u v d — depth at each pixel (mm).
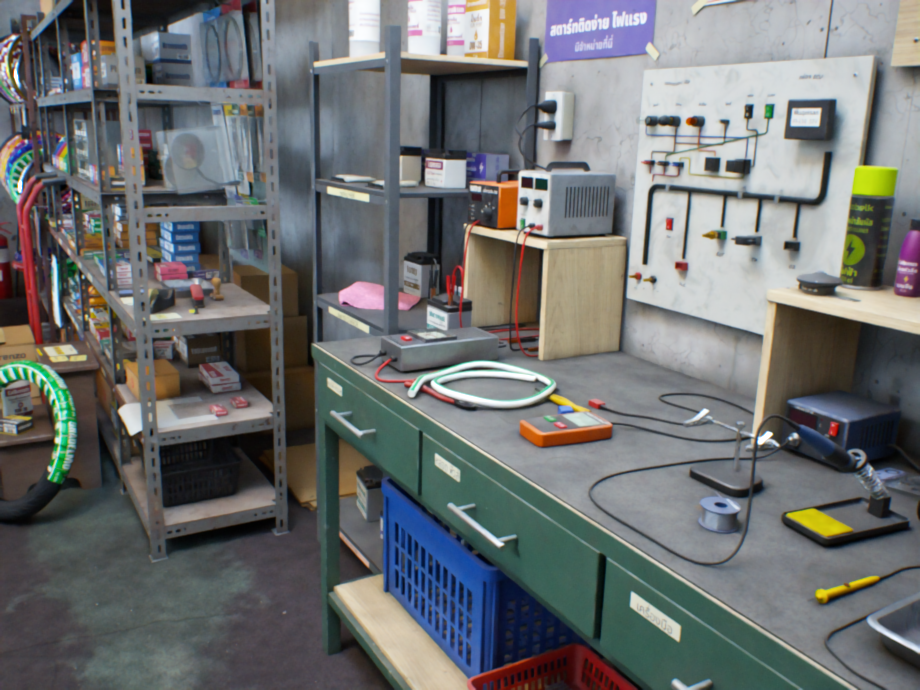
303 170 3951
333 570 2227
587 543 1189
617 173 2062
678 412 1647
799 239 1592
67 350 3322
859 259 1400
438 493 1573
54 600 2508
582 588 1208
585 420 1504
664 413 1639
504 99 2452
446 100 2739
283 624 2419
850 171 1487
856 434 1360
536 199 1944
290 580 2653
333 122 3578
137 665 2220
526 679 1802
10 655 2246
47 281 5049
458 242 2765
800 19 1578
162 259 3524
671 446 1467
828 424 1372
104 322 3786
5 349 3467
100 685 2137
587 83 2125
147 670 2201
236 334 3916
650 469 1364
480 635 1780
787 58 1611
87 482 3256
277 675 2195
